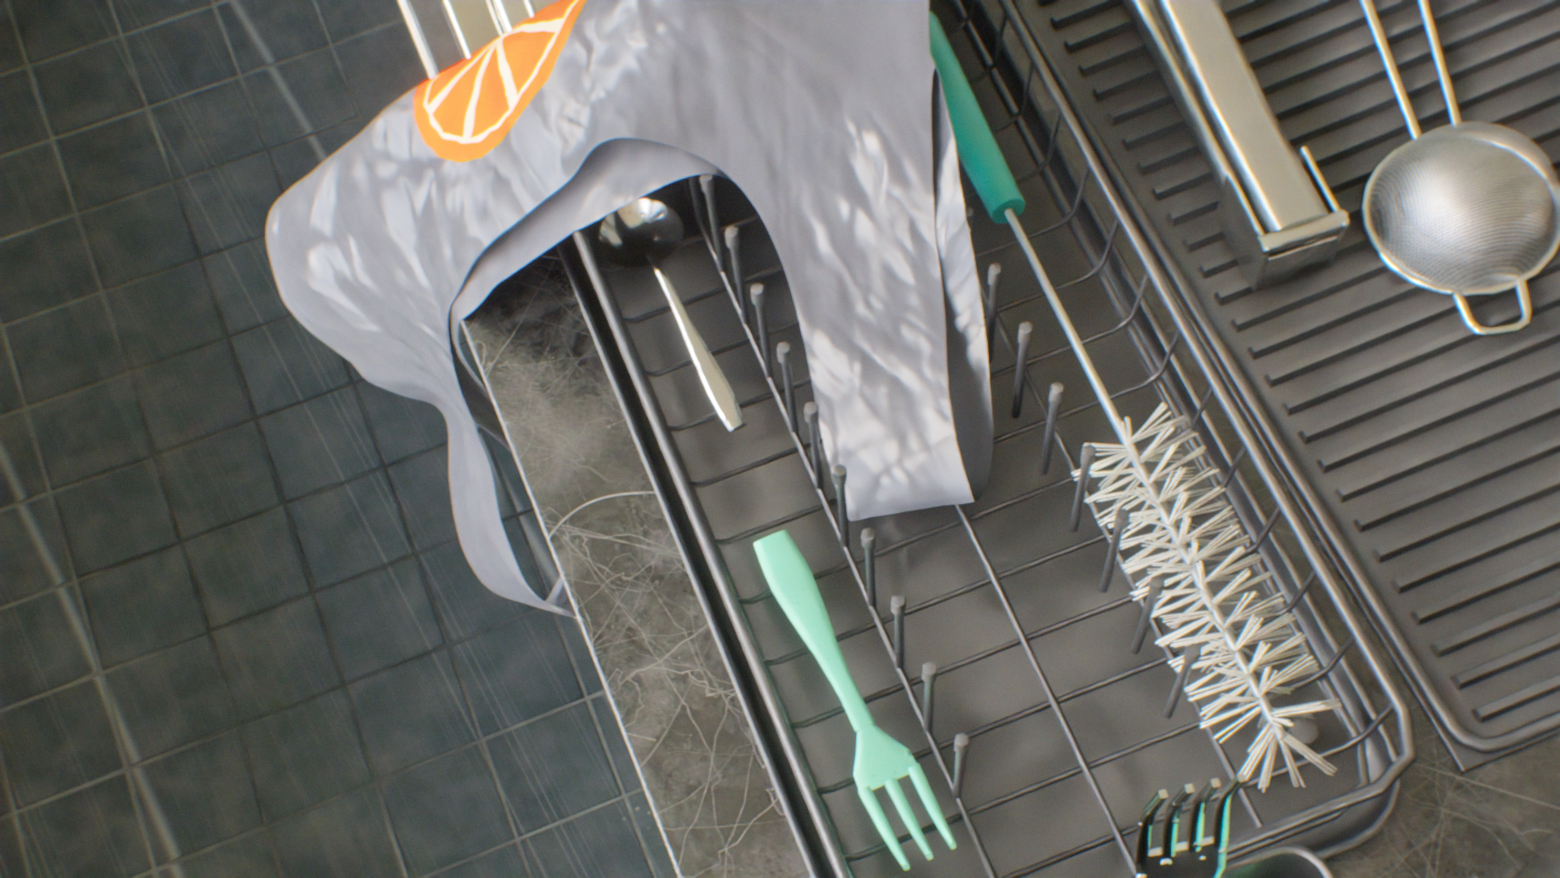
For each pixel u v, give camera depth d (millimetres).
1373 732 645
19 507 1749
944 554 689
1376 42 758
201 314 1821
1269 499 693
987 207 713
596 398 728
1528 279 712
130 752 1645
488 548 846
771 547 673
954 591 668
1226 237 729
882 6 669
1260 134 710
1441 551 678
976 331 671
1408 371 707
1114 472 652
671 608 690
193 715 1656
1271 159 705
